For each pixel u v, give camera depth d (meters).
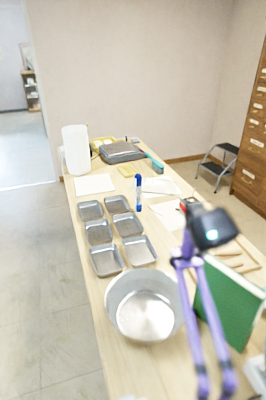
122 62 2.857
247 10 2.685
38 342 1.590
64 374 1.431
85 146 1.554
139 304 0.826
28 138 4.996
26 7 2.385
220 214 0.446
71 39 2.614
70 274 2.047
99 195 1.421
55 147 3.151
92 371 1.438
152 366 0.670
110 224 1.196
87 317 1.721
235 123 3.156
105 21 2.614
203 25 2.888
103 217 1.245
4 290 1.938
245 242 1.054
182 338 0.729
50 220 2.677
